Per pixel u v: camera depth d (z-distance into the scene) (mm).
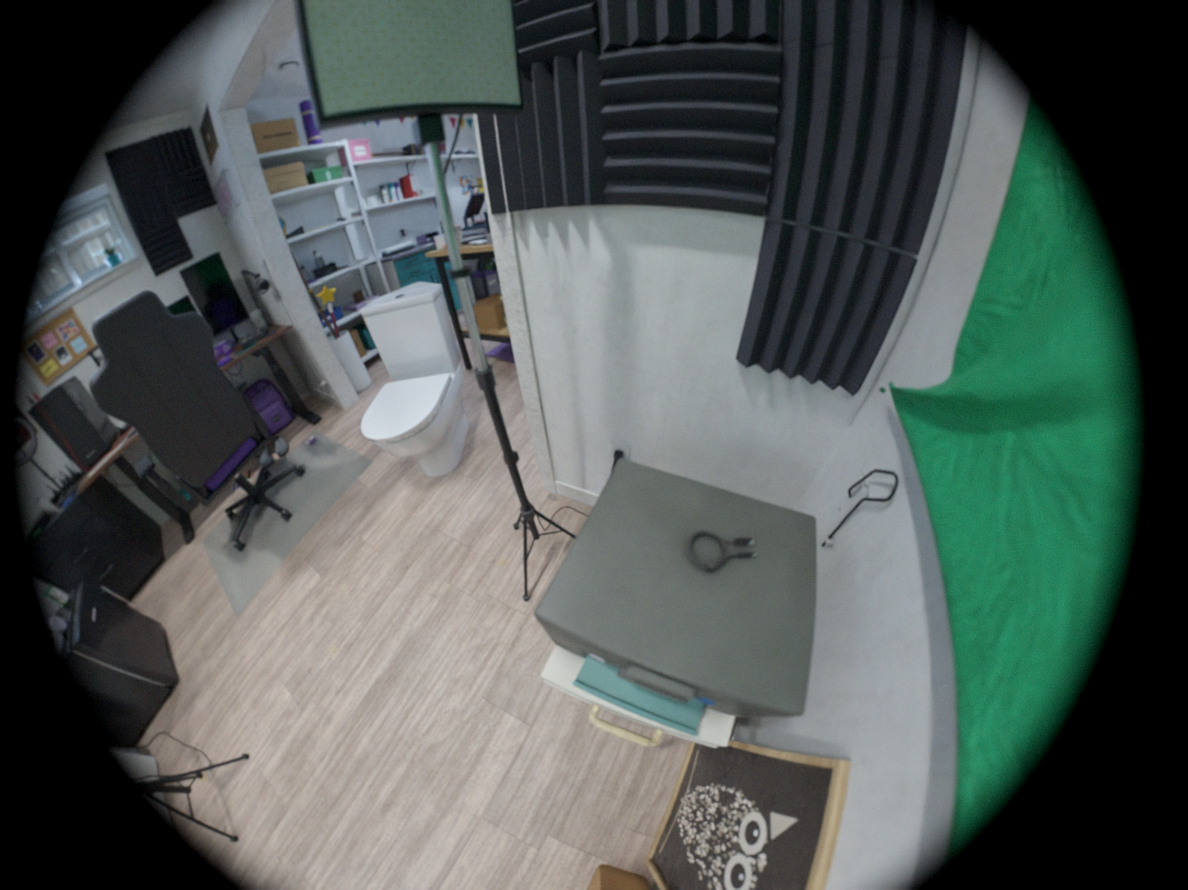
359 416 1899
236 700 576
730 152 371
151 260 807
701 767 505
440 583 1041
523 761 608
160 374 575
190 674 576
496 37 235
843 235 381
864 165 282
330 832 355
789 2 162
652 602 409
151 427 565
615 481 585
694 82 303
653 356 729
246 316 1446
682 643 360
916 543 291
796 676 297
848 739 243
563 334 798
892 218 299
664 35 264
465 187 3101
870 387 515
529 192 541
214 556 1033
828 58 194
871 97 210
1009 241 134
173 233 873
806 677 293
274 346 1846
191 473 748
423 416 1096
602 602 416
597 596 423
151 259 803
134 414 495
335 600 958
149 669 423
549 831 457
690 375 717
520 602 989
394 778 530
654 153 426
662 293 617
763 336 560
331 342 1827
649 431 893
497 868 369
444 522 1250
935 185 225
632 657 354
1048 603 75
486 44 235
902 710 190
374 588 1012
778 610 372
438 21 184
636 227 545
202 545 1072
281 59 691
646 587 427
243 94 561
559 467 1215
